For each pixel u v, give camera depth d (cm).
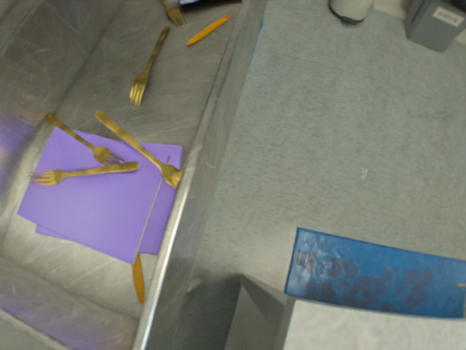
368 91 128.9
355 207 108.6
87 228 37.3
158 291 21.0
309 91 128.3
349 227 105.7
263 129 121.1
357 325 14.4
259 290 38.6
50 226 37.2
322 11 149.7
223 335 92.2
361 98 127.3
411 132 120.9
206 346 90.7
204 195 33.1
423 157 116.3
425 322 14.1
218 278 99.7
